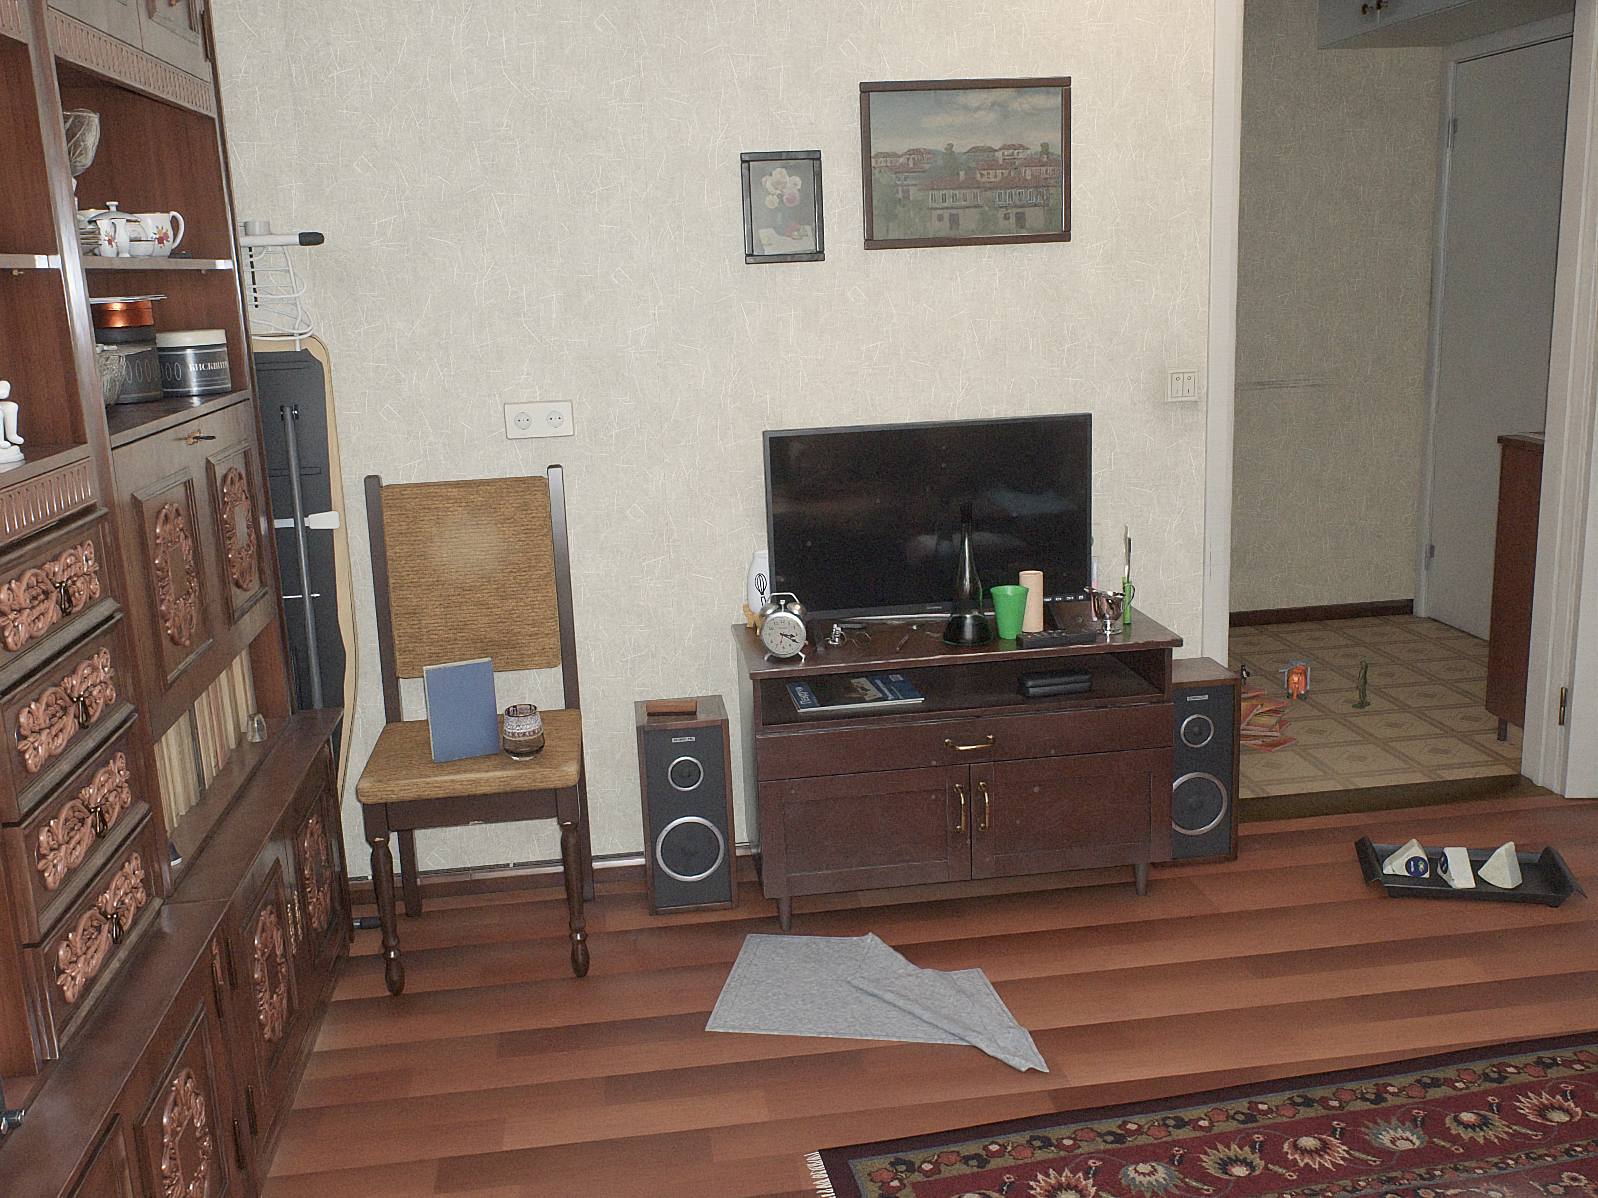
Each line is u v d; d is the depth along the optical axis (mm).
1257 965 3016
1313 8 5225
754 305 3327
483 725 3015
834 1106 2578
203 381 2809
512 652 3318
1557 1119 2436
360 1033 2897
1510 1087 2533
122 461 2155
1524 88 4878
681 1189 2364
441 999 3020
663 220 3261
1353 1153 2369
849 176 3294
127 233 2533
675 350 3326
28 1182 1537
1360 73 5296
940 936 3204
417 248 3206
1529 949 3034
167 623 2306
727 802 3318
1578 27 3564
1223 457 3536
